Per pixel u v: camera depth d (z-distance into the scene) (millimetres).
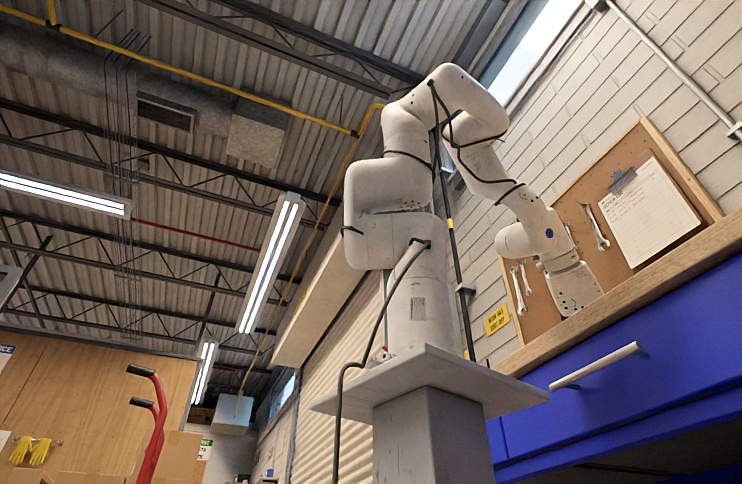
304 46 2999
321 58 3068
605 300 630
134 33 2849
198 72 3112
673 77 1305
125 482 1716
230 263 4930
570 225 1517
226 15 2804
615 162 1403
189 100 2986
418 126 733
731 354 476
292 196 3310
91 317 5979
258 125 3052
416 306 559
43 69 2744
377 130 3528
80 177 3948
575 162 1622
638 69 1445
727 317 489
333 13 2828
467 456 448
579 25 1785
